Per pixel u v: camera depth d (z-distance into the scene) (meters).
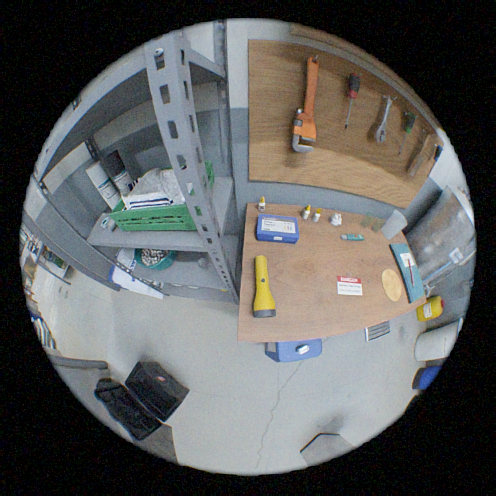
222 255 0.396
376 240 0.543
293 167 0.494
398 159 0.318
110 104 0.086
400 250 0.485
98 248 0.473
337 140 0.361
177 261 0.795
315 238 0.547
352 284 0.432
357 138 0.328
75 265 0.600
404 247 0.494
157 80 0.061
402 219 0.529
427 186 0.337
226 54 0.141
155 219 0.343
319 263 0.486
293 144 0.370
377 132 0.249
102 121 0.158
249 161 0.489
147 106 0.259
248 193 0.640
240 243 0.982
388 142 0.282
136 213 0.318
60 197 0.370
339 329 0.354
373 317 0.356
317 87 0.216
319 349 0.570
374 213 0.639
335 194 0.588
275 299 0.423
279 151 0.443
